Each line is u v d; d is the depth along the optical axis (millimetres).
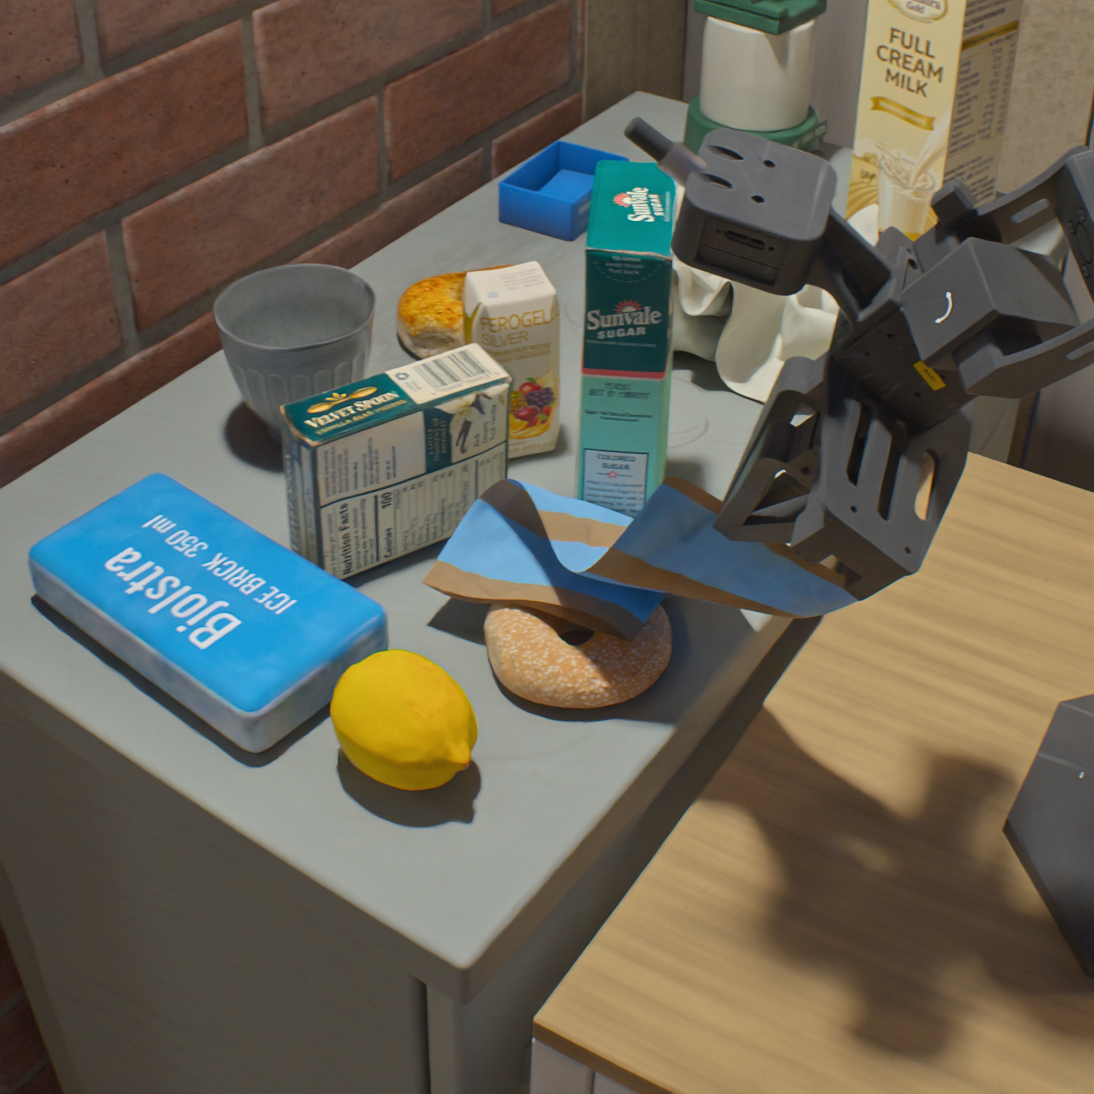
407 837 596
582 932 671
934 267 473
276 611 667
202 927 698
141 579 687
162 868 695
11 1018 966
